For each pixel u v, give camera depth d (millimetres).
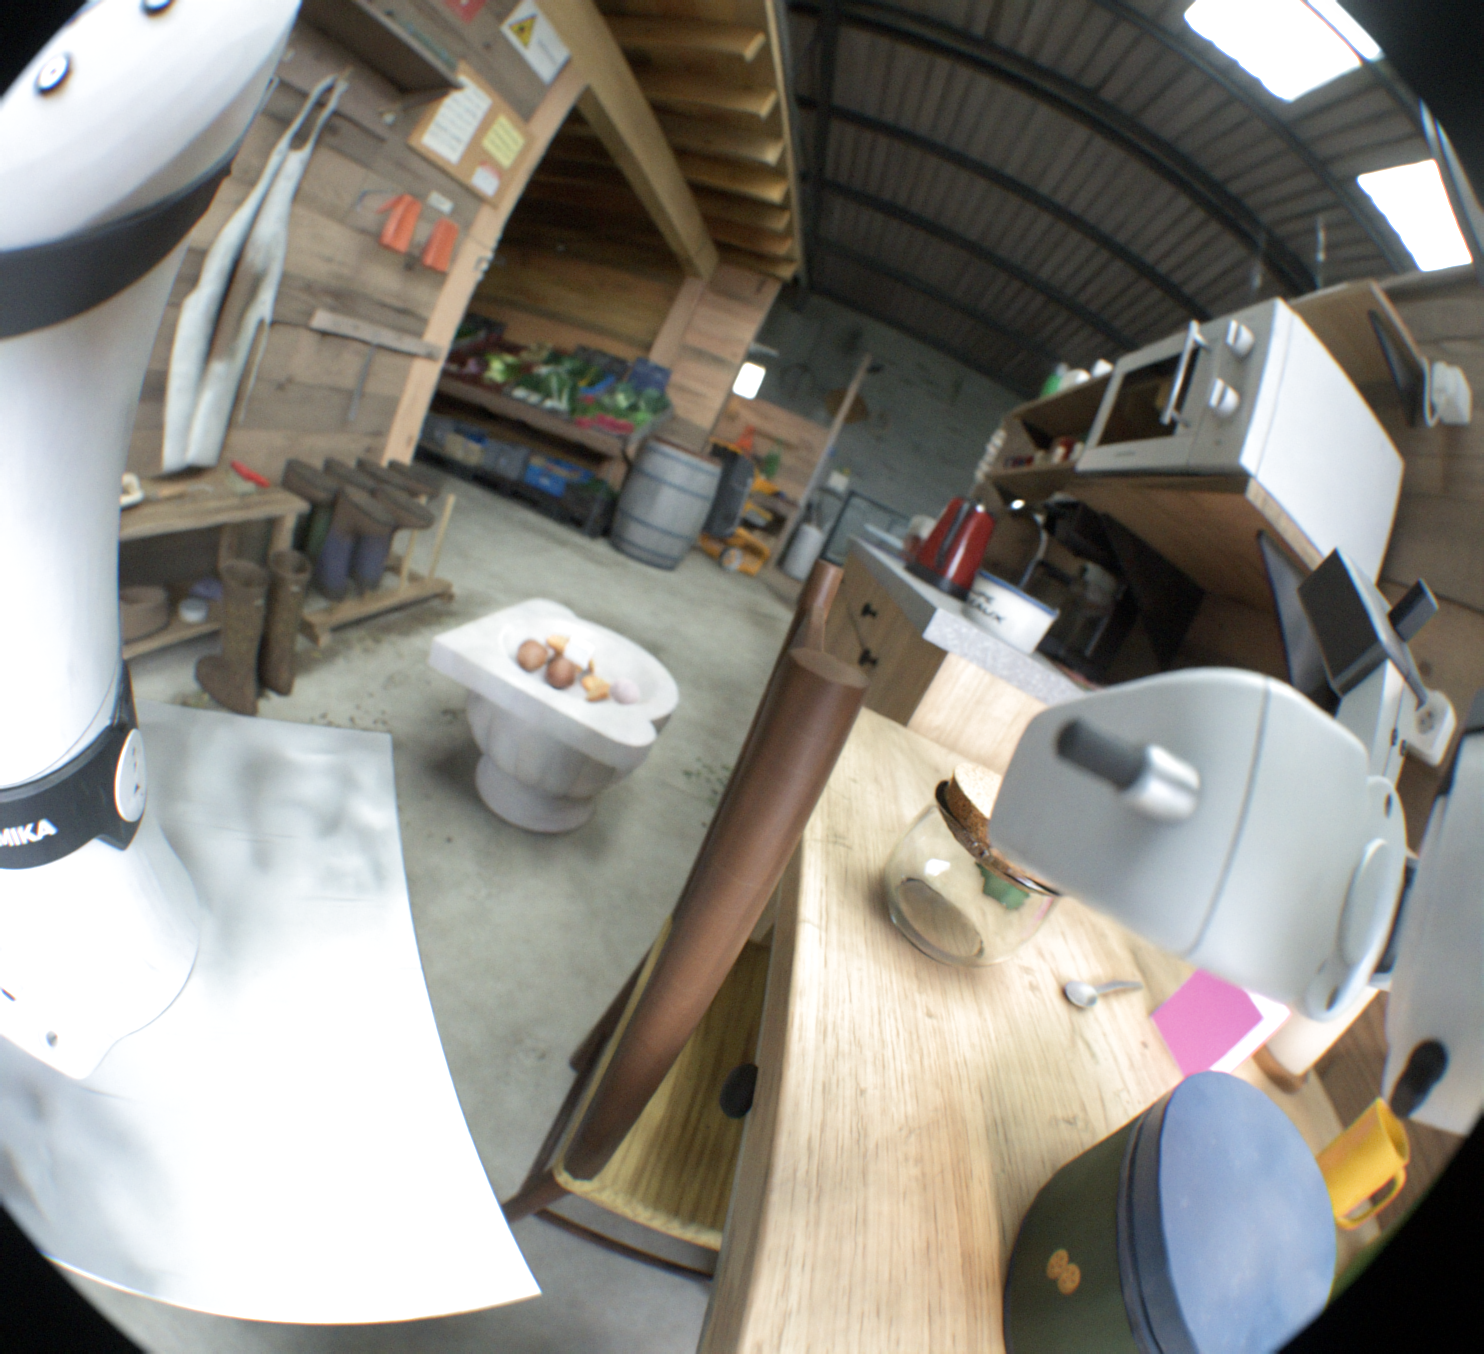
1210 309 3763
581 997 893
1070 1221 94
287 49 448
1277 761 58
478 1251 115
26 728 70
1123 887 69
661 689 1309
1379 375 318
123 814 118
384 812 322
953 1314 77
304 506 1237
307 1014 177
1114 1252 64
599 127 1909
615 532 4166
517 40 1036
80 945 87
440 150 1192
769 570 6605
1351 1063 153
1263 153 1346
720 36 1315
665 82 1778
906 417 8953
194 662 1074
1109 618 907
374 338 1504
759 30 1280
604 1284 397
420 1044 198
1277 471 369
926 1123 168
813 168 5019
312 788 303
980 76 2795
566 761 1112
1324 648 86
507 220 4281
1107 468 699
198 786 243
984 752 663
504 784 1279
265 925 203
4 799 60
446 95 908
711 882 181
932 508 9302
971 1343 62
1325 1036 173
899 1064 198
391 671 1544
